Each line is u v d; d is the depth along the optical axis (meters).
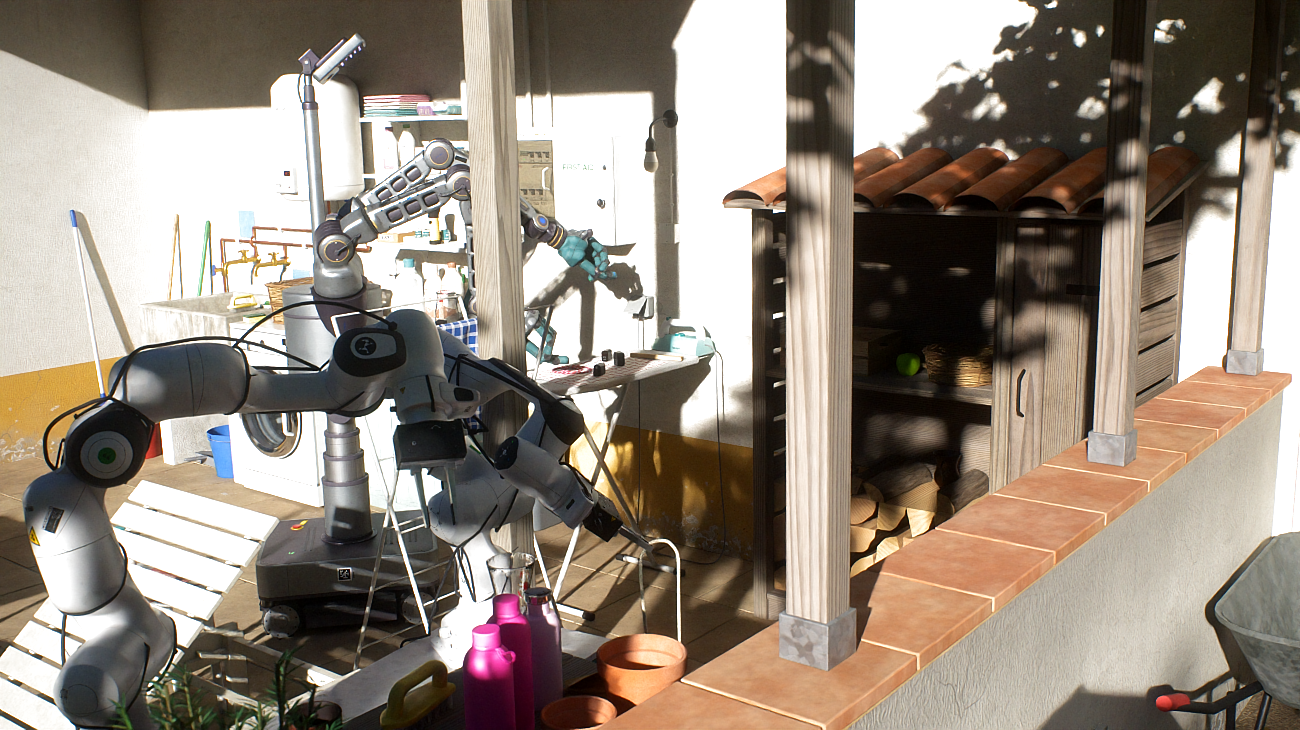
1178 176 3.625
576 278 5.476
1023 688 2.281
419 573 4.123
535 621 1.984
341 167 5.950
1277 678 3.023
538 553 4.234
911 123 4.378
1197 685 3.304
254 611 4.719
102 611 1.849
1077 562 2.444
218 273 7.186
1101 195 3.443
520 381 2.440
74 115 7.014
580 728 1.833
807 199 1.709
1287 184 3.673
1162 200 3.478
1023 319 3.745
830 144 1.677
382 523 4.820
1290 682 3.007
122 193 7.281
